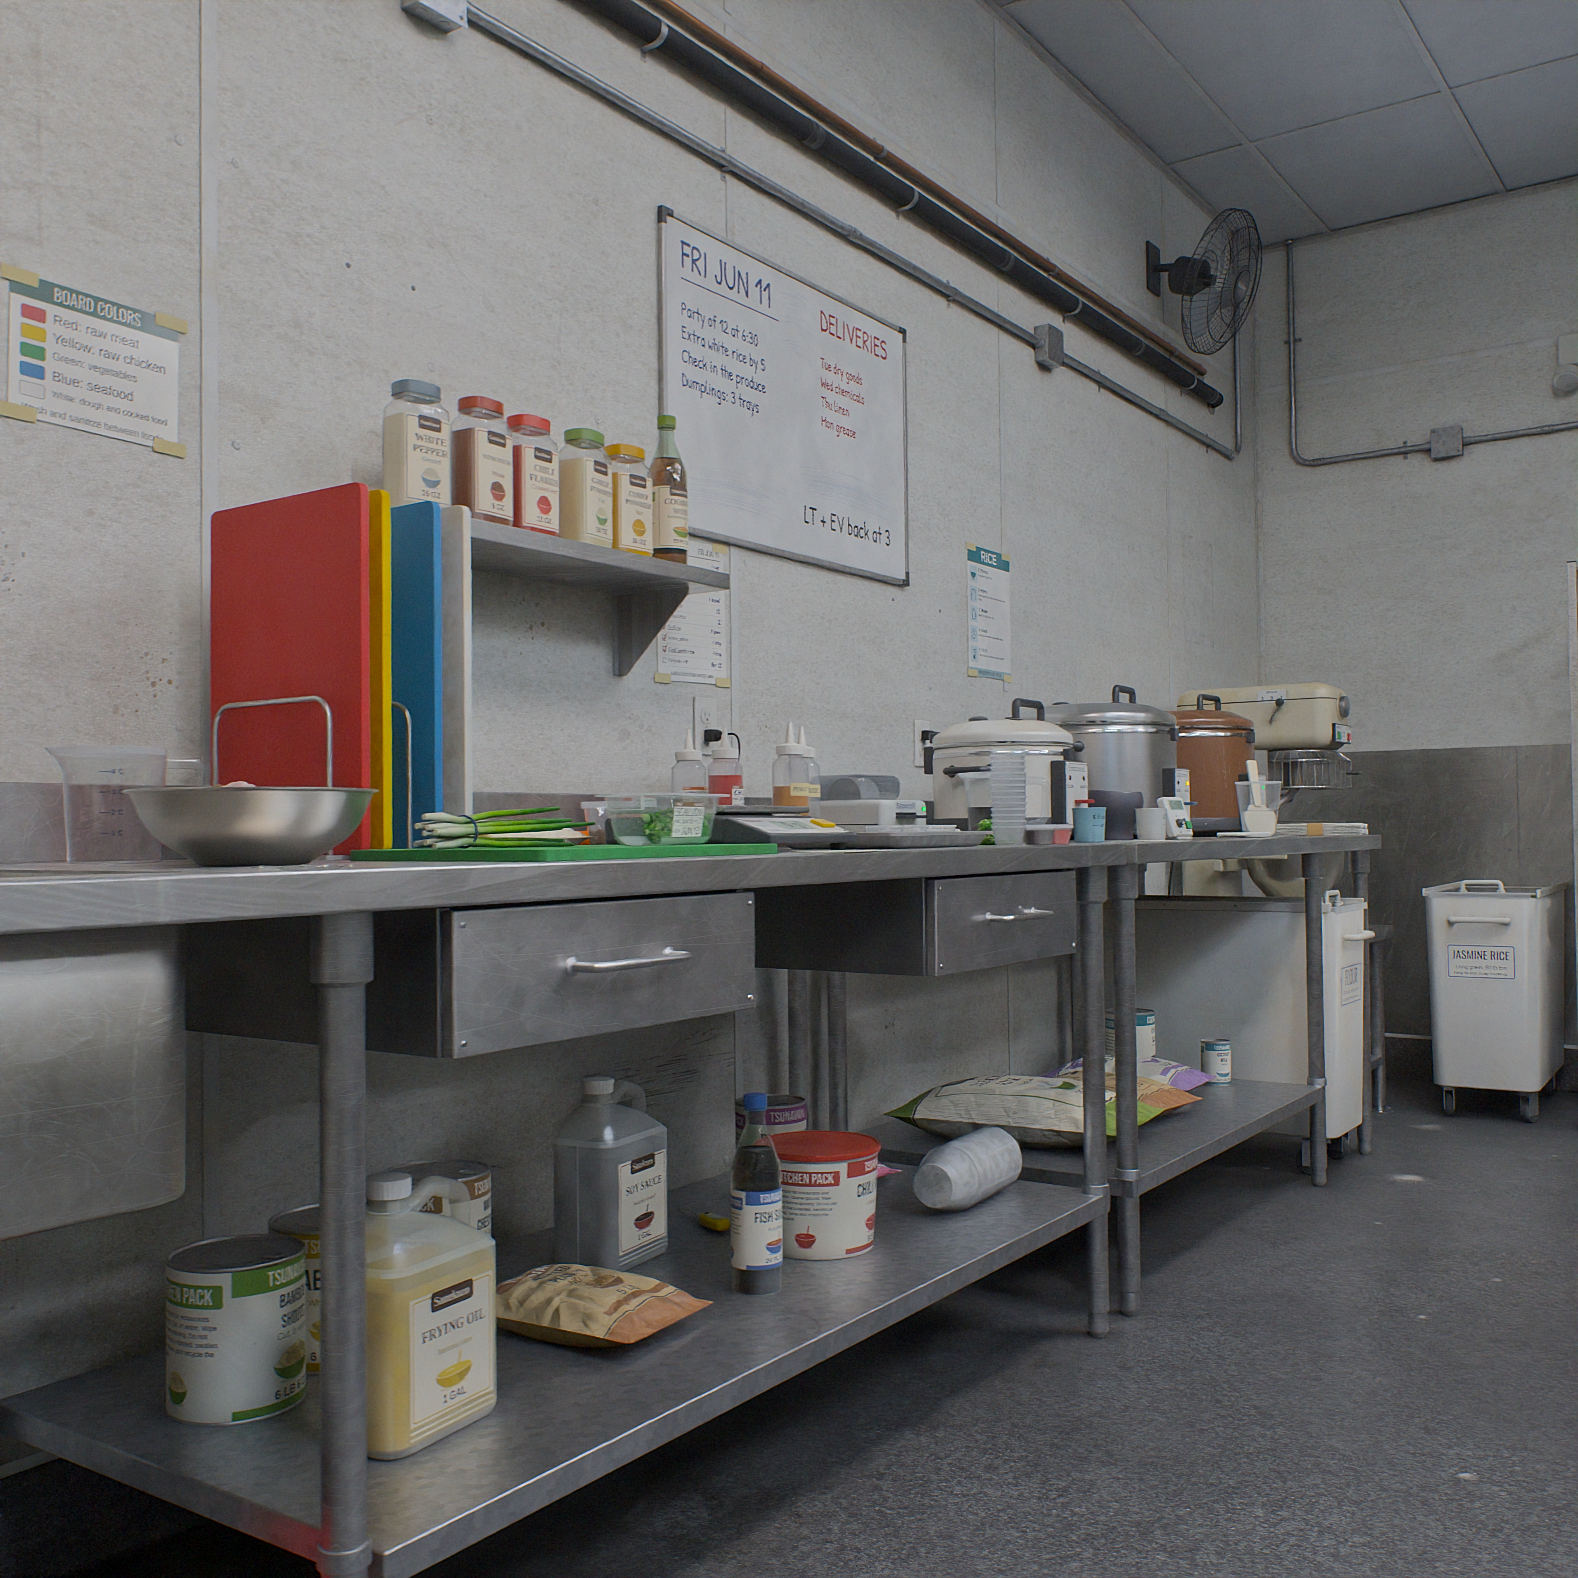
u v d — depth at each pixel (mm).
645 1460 2268
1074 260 4575
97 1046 1242
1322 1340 2763
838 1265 2358
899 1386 2558
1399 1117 4854
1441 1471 2199
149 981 1281
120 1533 1992
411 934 1521
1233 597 5684
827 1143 2479
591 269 2810
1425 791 5562
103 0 2030
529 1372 1905
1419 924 5568
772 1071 3218
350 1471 1400
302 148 2288
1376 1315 2900
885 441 3634
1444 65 4519
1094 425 4671
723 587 2778
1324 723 4732
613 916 1681
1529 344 5384
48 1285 1929
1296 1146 4433
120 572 2032
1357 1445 2294
